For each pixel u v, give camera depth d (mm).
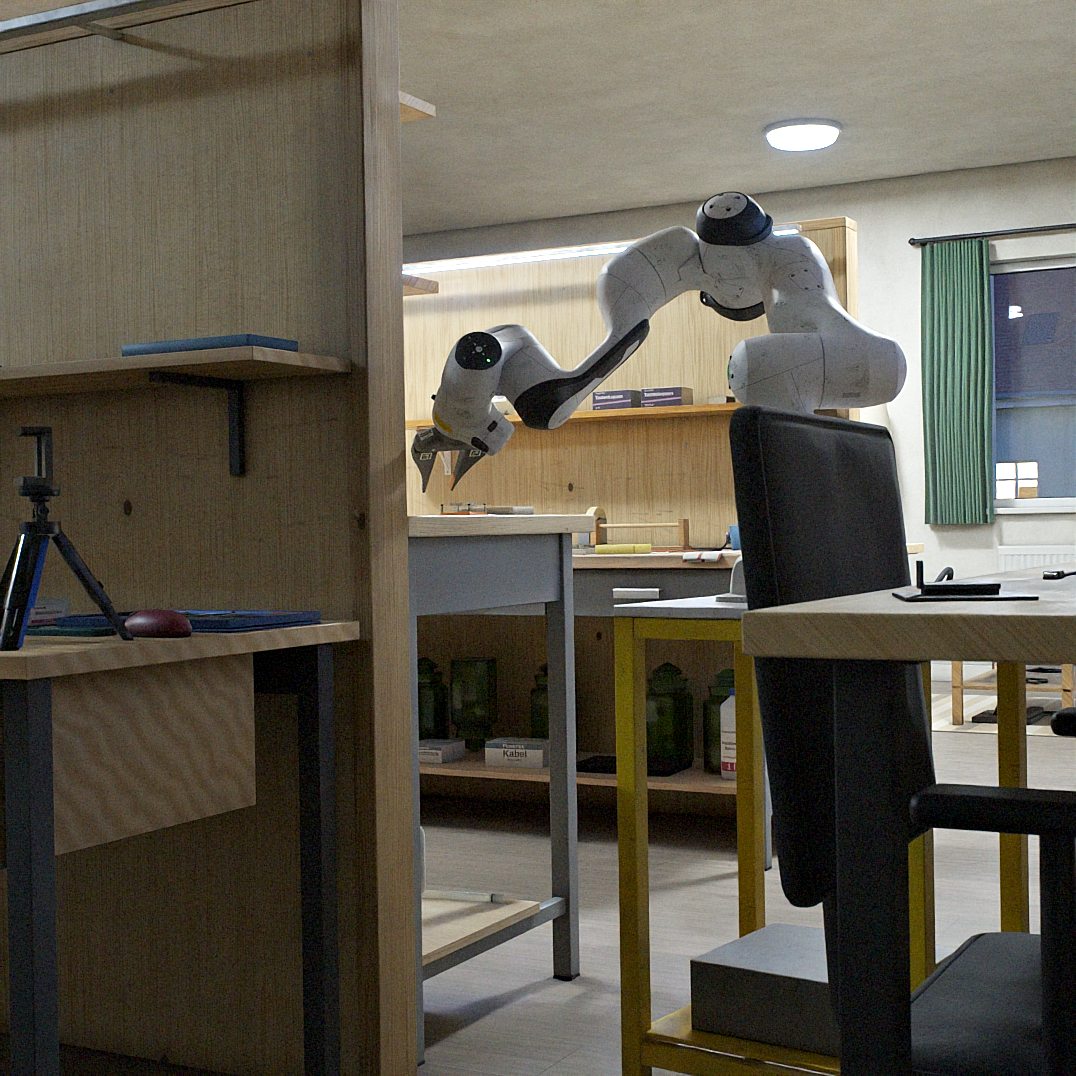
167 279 2660
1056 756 5941
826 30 6175
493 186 8901
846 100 7210
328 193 2506
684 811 4896
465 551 2809
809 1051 2224
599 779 4473
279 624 2325
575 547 4367
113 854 2734
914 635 1026
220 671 2297
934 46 6409
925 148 8171
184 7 2629
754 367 2293
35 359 2801
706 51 6423
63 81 2761
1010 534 8594
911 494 8841
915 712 1617
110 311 2719
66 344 2767
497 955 3320
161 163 2662
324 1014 2424
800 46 6378
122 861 2725
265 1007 2588
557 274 5072
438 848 4438
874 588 1553
